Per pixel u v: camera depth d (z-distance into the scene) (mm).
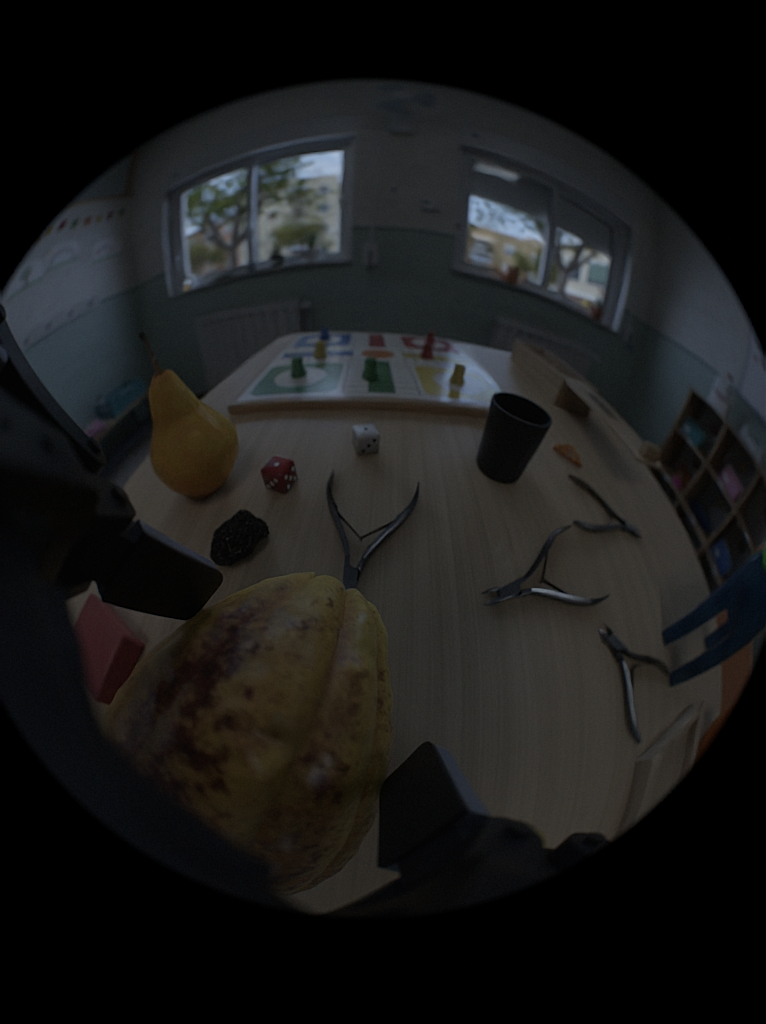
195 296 1179
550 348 1232
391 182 663
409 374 319
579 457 238
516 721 84
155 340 1378
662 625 97
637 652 91
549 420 160
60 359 588
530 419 186
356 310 1348
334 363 343
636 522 172
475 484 198
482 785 61
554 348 1224
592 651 102
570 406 325
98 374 980
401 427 249
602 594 128
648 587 123
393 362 352
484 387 310
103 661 68
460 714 91
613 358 1205
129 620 107
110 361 1054
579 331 1162
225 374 1564
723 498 430
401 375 315
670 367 772
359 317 1383
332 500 172
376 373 295
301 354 380
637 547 152
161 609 53
